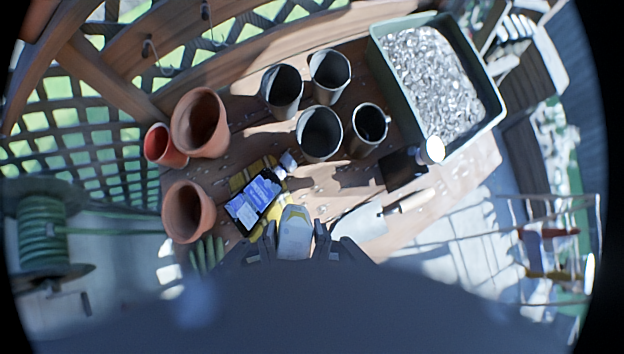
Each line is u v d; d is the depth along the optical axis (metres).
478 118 0.428
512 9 0.578
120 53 0.240
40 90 0.177
